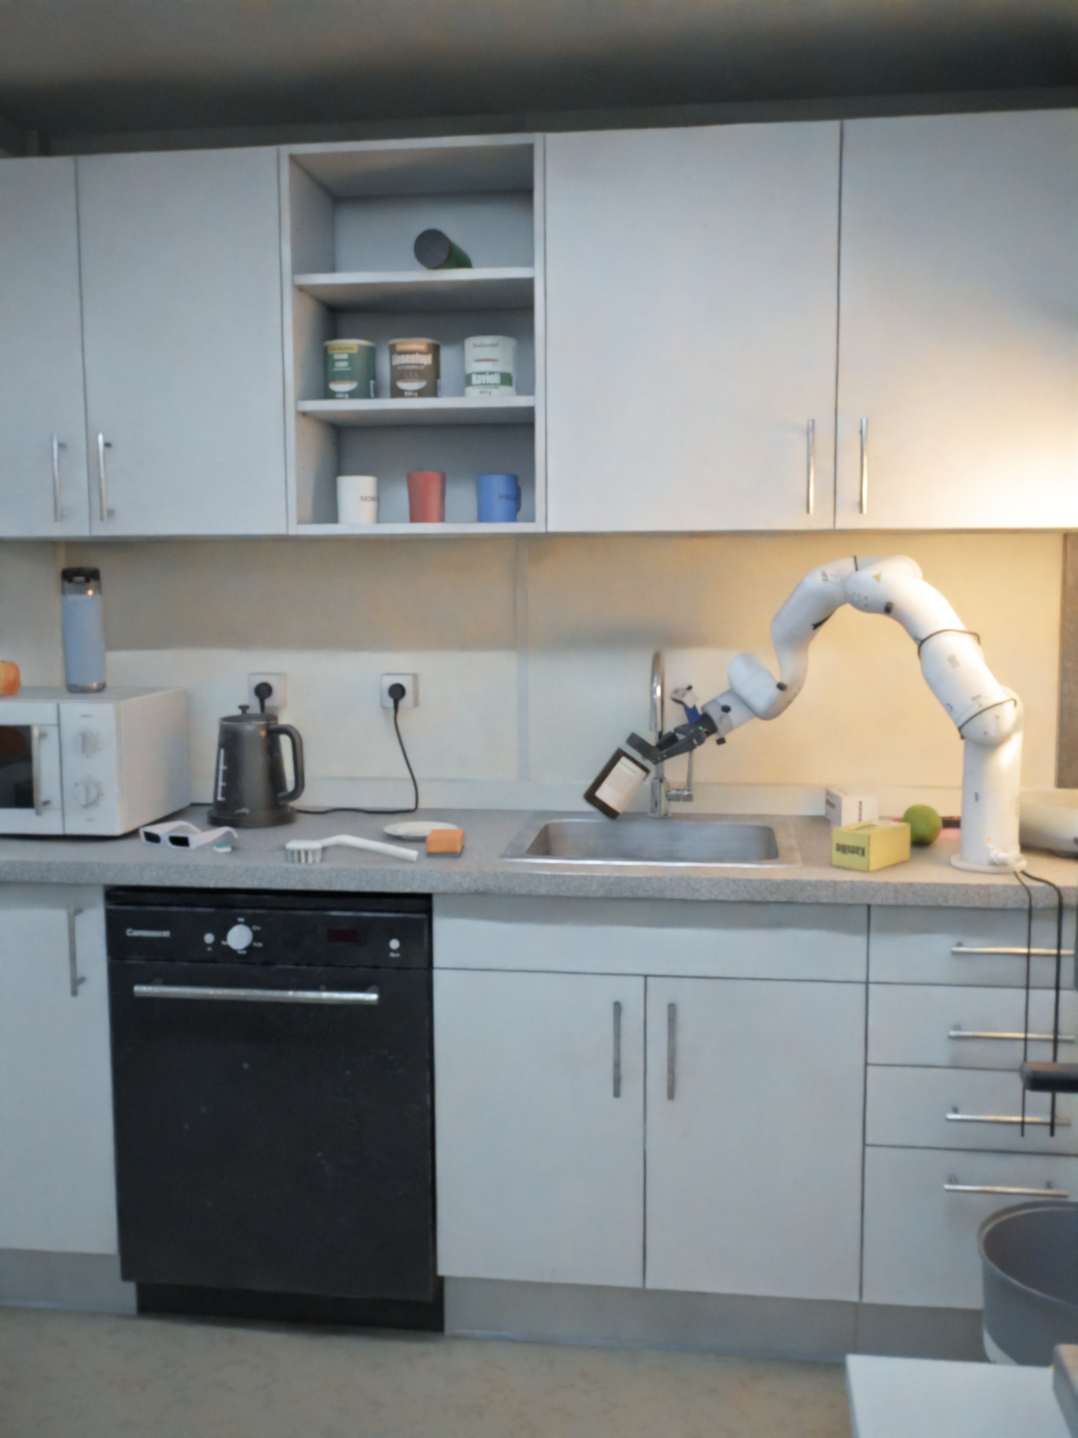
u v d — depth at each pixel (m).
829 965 2.325
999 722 2.230
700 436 2.503
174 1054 2.487
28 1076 2.542
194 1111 2.494
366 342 2.642
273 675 2.998
